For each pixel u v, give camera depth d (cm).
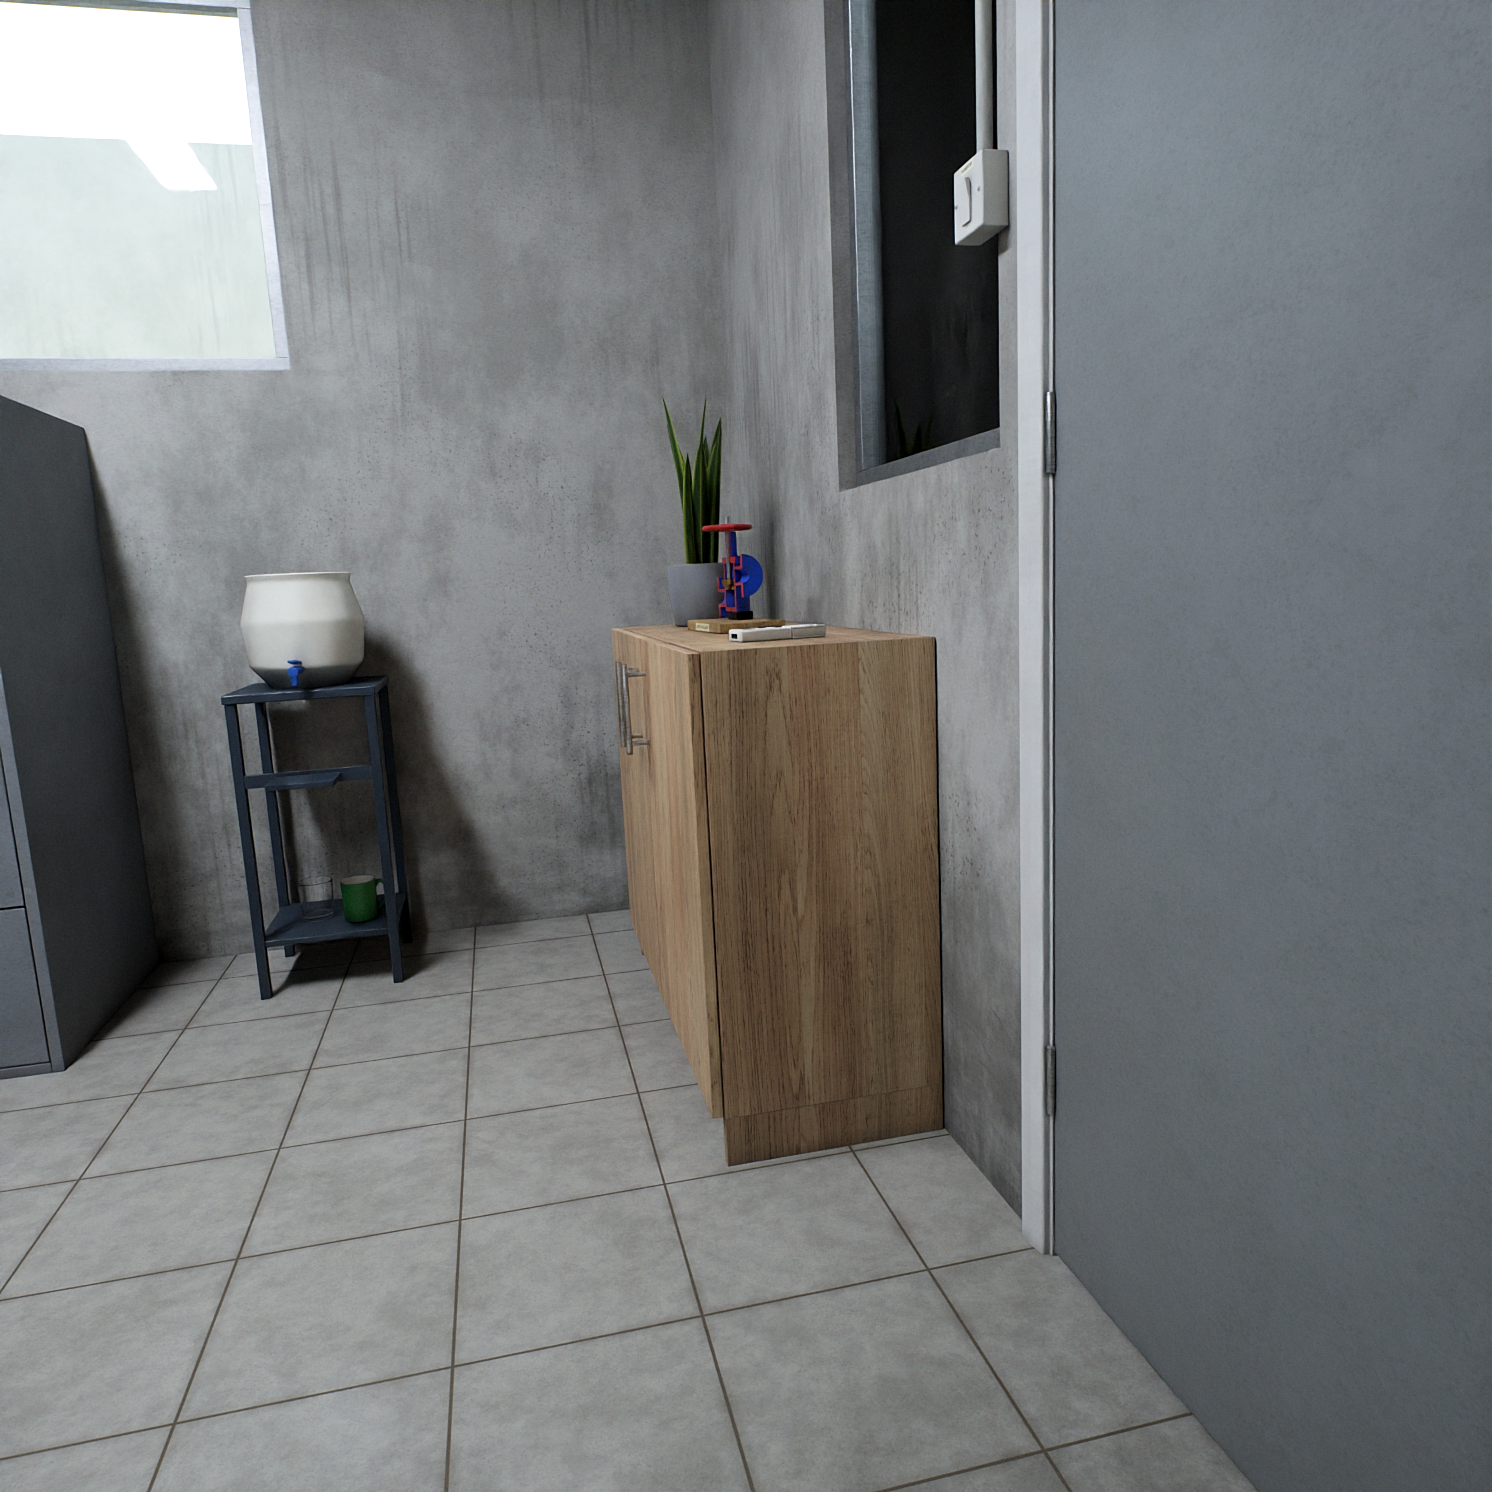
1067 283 116.6
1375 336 77.4
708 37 266.4
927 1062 168.8
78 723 229.0
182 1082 200.9
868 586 185.6
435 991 240.6
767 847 157.2
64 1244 151.4
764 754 155.0
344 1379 122.7
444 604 271.4
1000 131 127.8
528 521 273.2
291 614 232.5
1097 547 115.1
